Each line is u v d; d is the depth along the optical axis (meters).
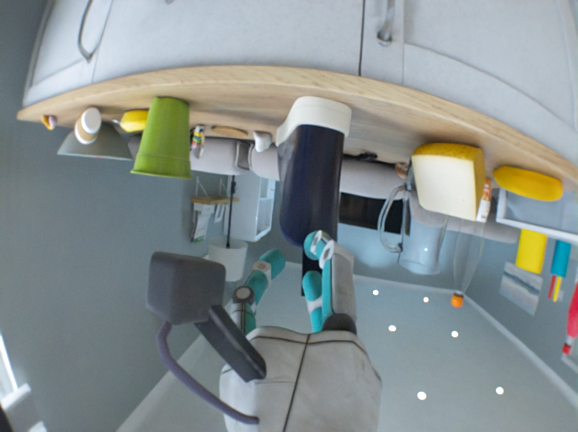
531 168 0.267
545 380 1.660
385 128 0.347
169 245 1.626
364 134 0.413
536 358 2.050
